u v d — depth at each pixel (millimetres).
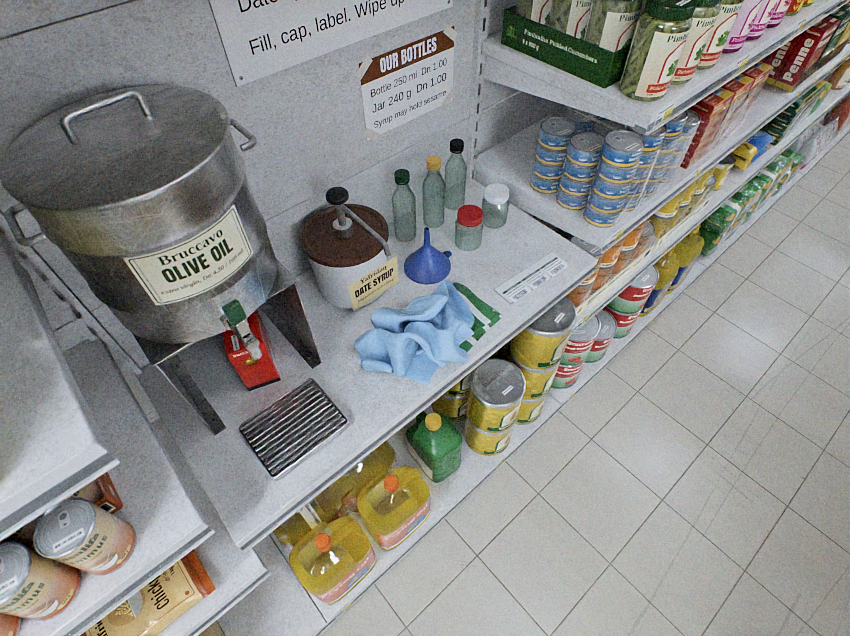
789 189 2479
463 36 1087
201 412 961
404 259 1216
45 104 656
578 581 1514
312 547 1319
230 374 1017
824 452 1754
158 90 668
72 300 830
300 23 821
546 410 1702
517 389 1353
